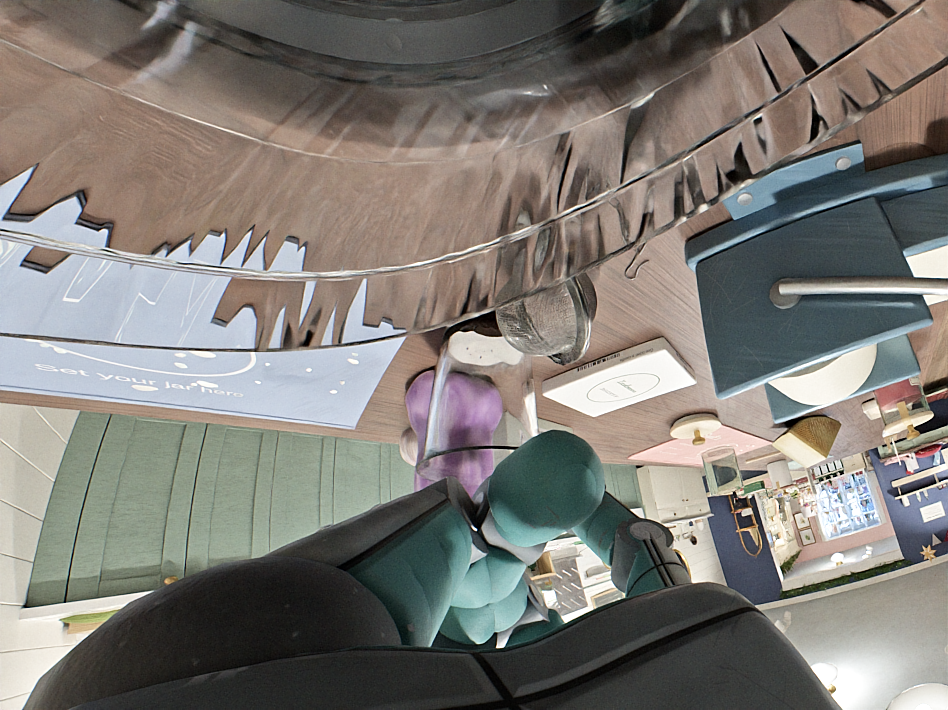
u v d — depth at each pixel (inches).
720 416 19.60
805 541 348.82
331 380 2.96
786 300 5.92
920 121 5.32
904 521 203.79
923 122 5.36
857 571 200.84
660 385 11.82
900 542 202.10
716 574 202.17
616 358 9.40
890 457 181.84
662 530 3.54
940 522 201.29
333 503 21.53
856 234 6.12
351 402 3.83
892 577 197.01
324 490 20.26
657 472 156.39
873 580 198.97
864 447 64.82
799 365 5.86
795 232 6.29
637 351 9.55
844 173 6.14
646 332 9.24
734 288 6.23
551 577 89.35
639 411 14.53
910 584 174.26
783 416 9.02
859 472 343.87
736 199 5.91
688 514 171.16
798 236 6.26
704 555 197.77
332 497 21.55
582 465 2.08
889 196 6.44
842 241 6.13
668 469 166.92
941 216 6.26
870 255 6.01
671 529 169.65
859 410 30.86
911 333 16.78
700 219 6.20
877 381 8.87
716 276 6.34
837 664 107.25
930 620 122.17
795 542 331.81
